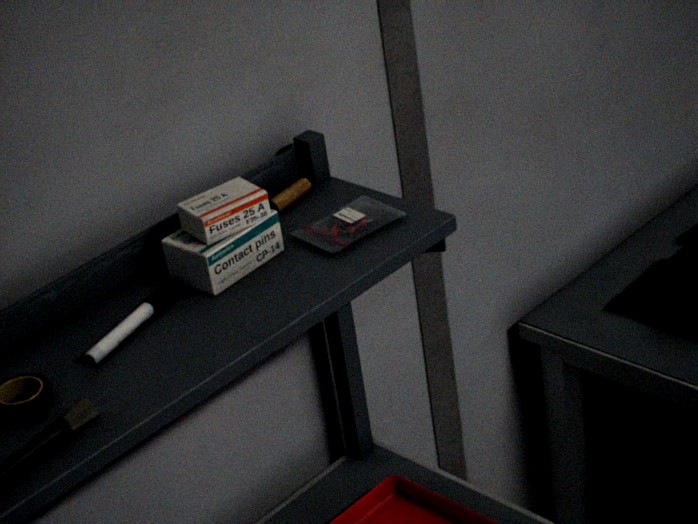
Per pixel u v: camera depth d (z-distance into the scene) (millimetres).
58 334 1340
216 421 1598
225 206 1360
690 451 2483
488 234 1879
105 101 1369
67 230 1377
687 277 1836
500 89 1815
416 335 1824
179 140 1449
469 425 1966
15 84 1290
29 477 1152
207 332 1306
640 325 1895
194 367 1259
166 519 1582
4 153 1301
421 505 1631
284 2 1504
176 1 1399
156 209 1451
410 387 1844
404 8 1638
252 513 1684
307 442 1723
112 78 1367
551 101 1903
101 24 1341
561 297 1981
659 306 1862
